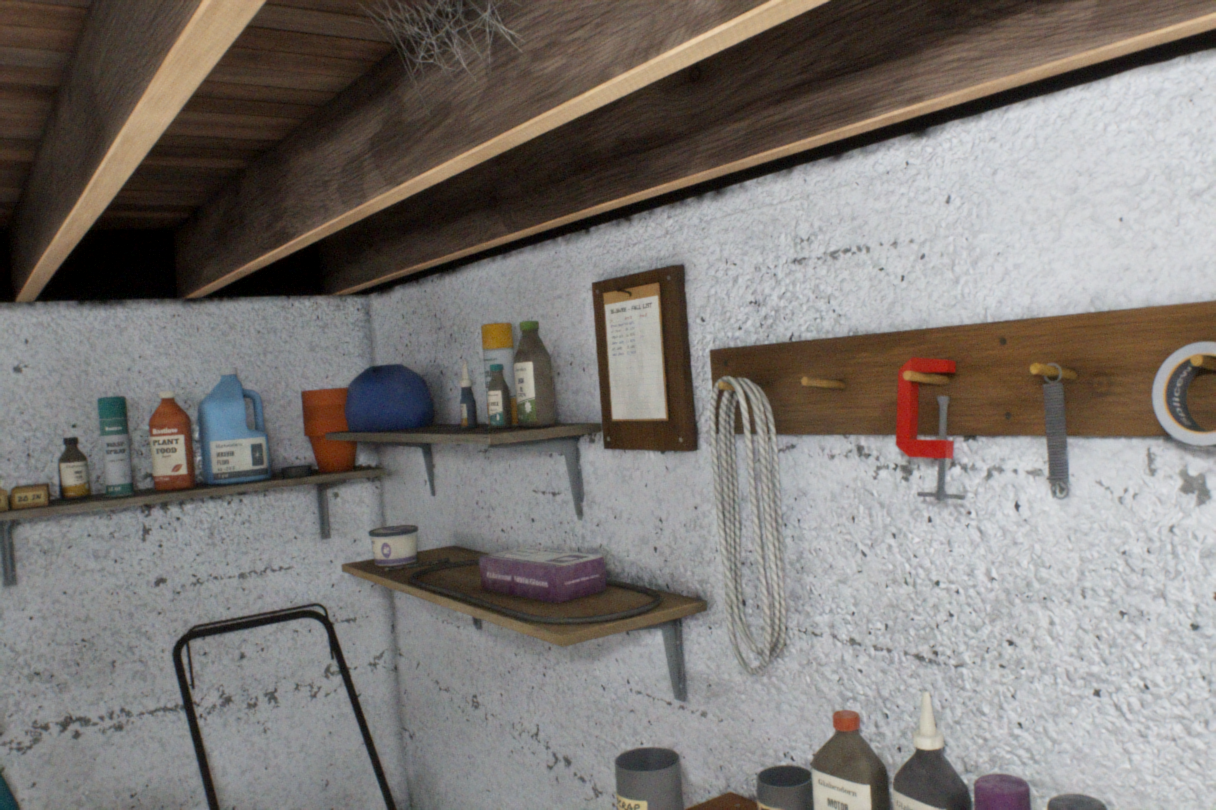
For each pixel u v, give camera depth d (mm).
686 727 1819
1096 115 1109
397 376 2427
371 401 2407
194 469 2475
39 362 2436
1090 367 1116
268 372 2761
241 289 2825
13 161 1845
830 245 1449
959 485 1298
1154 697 1101
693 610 1718
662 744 1886
